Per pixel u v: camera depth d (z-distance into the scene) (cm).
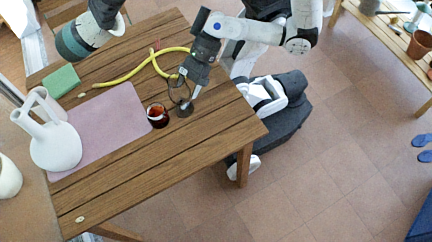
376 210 159.3
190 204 163.3
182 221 159.0
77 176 94.2
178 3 240.7
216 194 165.9
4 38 231.7
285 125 166.3
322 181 168.3
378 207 160.1
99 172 94.9
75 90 110.7
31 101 71.6
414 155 174.3
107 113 104.9
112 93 109.0
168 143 99.5
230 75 118.9
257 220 158.8
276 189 166.7
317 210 160.6
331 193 164.8
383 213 158.3
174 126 102.5
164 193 166.3
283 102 156.0
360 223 156.3
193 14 233.5
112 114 104.7
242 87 123.4
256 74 203.9
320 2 71.1
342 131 182.9
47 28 233.9
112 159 97.0
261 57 211.0
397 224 155.0
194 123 102.9
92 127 102.3
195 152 97.9
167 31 123.9
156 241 153.9
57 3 126.3
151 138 100.5
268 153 176.9
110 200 90.5
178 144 99.3
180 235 155.5
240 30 83.1
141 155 97.6
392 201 161.3
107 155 97.7
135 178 93.9
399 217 156.8
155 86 110.5
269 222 158.2
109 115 104.5
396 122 185.5
